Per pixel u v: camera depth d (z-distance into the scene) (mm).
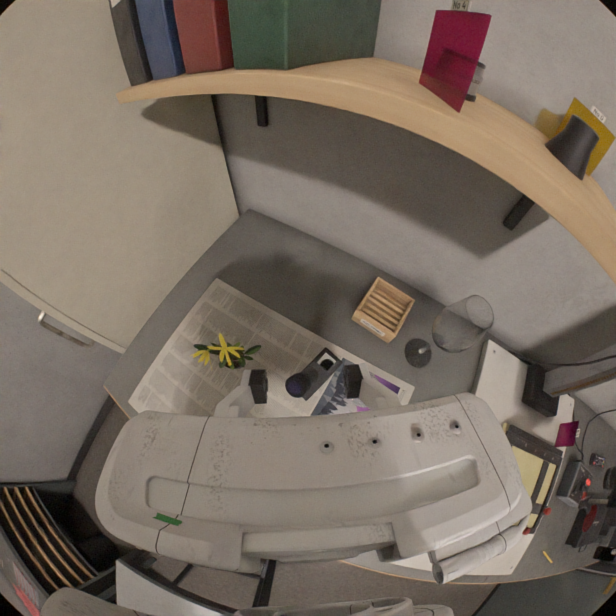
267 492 75
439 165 306
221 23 95
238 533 56
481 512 52
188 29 97
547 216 238
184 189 468
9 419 424
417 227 434
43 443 637
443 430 92
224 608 208
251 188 605
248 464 84
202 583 691
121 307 456
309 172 466
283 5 72
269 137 431
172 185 432
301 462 85
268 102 355
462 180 301
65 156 192
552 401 371
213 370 475
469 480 68
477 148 97
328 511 67
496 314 468
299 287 568
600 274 208
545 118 138
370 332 523
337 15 105
